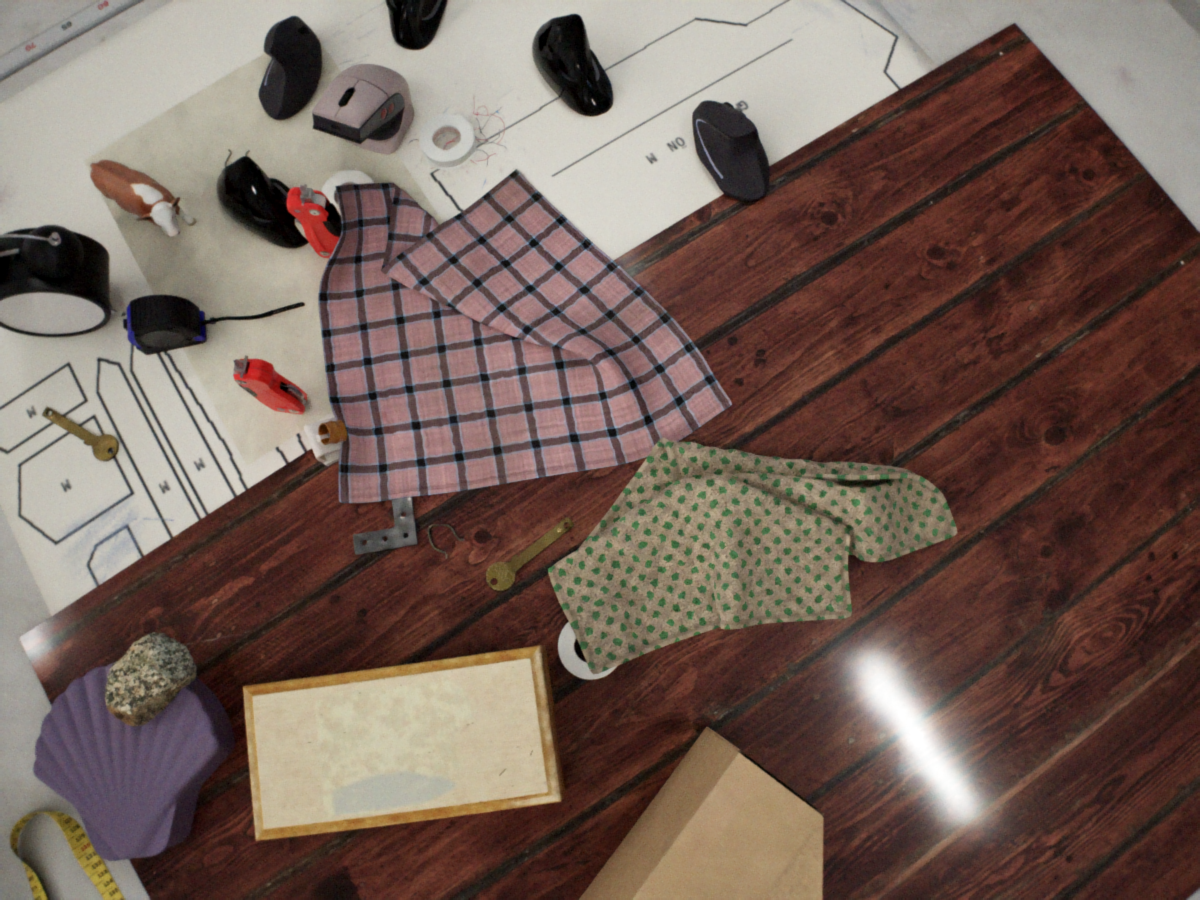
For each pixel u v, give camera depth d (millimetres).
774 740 785
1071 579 816
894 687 795
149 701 717
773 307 881
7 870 762
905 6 969
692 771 693
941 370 865
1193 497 833
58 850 767
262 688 732
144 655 723
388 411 857
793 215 904
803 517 797
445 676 732
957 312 879
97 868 760
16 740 790
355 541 825
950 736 784
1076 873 755
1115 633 804
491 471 842
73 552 831
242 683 799
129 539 834
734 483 793
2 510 841
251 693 730
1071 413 854
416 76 950
